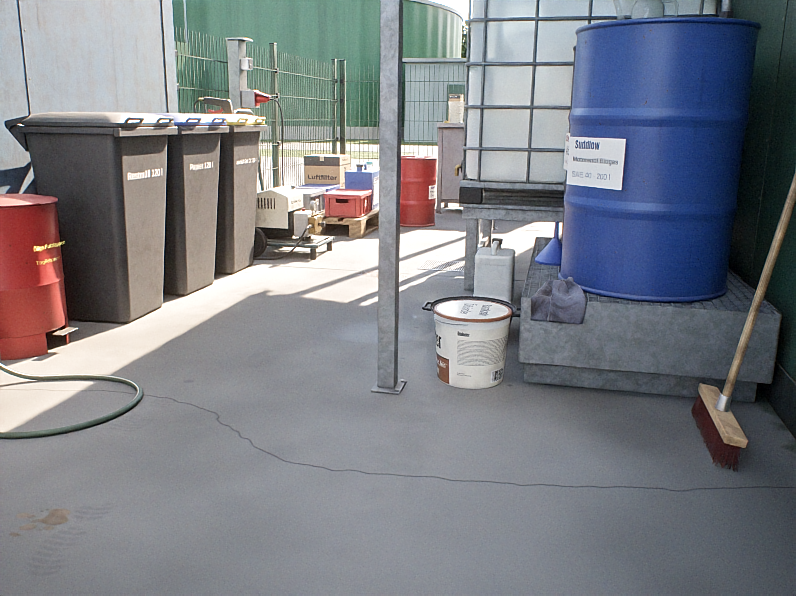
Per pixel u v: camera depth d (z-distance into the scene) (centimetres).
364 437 210.2
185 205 356.9
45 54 332.6
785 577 148.1
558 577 147.1
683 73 219.1
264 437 209.3
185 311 341.9
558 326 239.4
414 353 285.5
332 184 635.6
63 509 169.8
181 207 355.1
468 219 382.6
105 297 315.7
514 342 301.2
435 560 152.2
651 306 231.2
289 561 151.2
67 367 264.6
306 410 228.9
